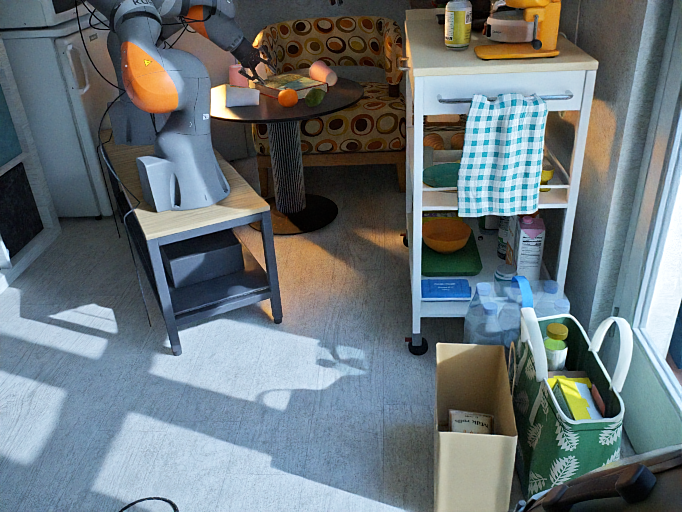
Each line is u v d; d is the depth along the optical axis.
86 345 1.980
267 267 1.923
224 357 1.887
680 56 1.209
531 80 1.426
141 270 2.390
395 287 2.183
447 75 1.426
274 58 2.905
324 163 2.837
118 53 2.211
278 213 2.691
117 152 2.322
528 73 1.419
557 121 1.917
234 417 1.658
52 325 2.091
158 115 2.373
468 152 1.455
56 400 1.757
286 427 1.615
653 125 1.336
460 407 1.551
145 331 2.030
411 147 1.998
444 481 1.282
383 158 2.810
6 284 2.325
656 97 1.319
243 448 1.559
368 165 3.241
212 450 1.559
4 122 2.361
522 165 1.460
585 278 1.662
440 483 1.286
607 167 1.482
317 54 3.153
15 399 1.770
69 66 2.462
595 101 1.562
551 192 1.633
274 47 2.914
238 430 1.615
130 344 1.972
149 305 2.167
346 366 1.818
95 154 2.655
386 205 2.791
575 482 0.484
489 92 1.446
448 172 1.745
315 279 2.260
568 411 1.239
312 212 2.707
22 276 2.399
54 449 1.591
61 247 2.600
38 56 2.455
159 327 2.046
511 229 1.865
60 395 1.774
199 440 1.591
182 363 1.873
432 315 1.767
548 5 1.407
